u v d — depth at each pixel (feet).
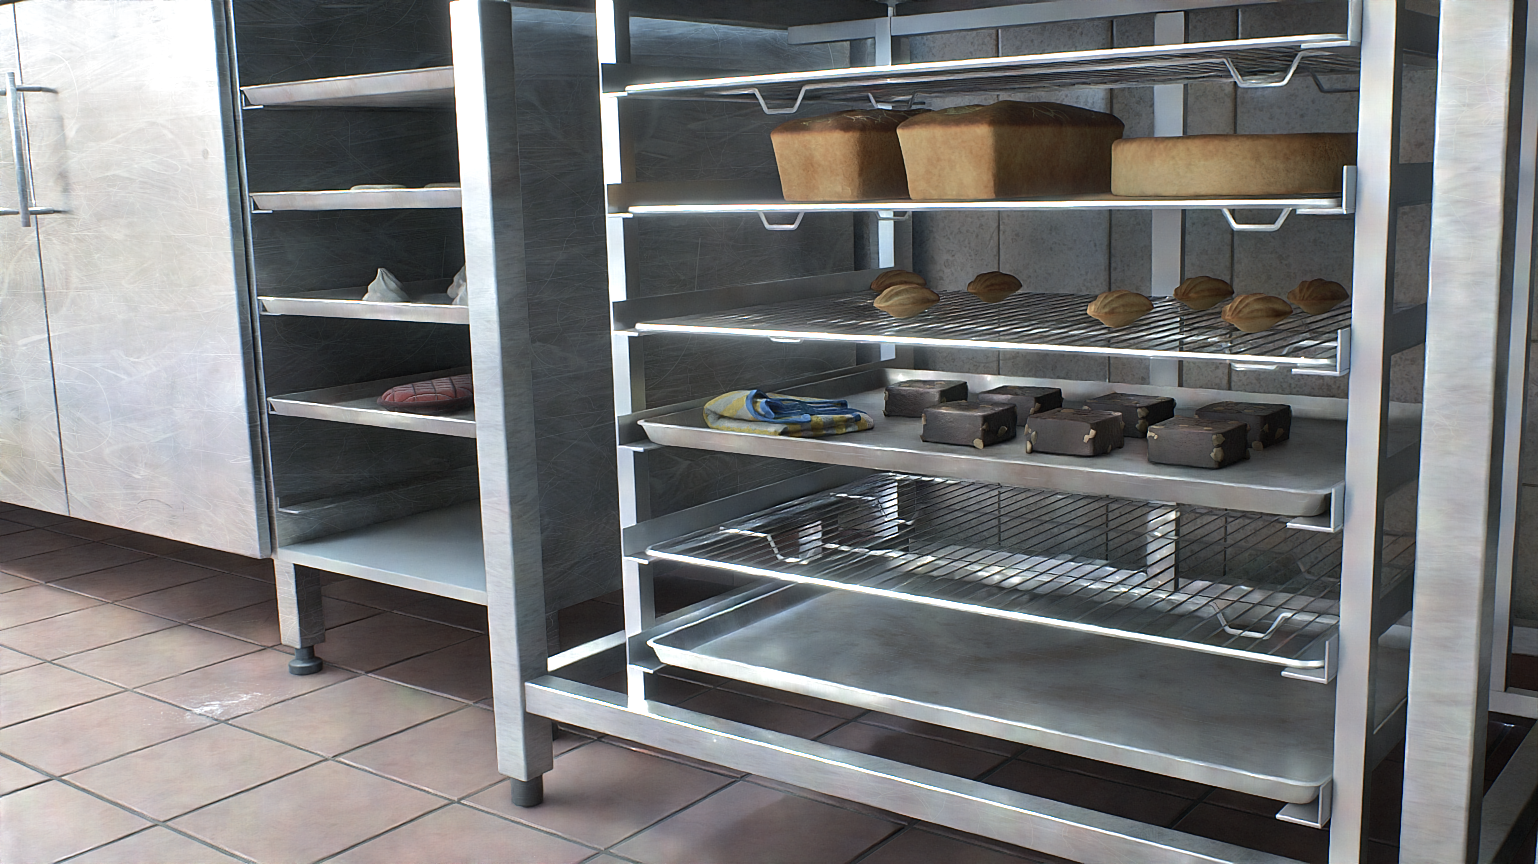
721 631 4.725
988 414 4.131
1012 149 3.911
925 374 5.254
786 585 5.073
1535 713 4.356
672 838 4.598
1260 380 5.663
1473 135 2.834
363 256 6.313
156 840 4.679
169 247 6.122
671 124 5.544
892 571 5.410
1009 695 4.112
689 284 5.701
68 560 8.277
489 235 4.502
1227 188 3.566
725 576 7.408
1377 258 3.070
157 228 6.154
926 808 3.880
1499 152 2.811
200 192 5.929
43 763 5.336
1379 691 4.050
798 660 4.460
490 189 4.474
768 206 3.946
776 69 6.007
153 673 6.303
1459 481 2.948
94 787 5.108
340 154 6.178
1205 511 4.713
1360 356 3.122
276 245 5.976
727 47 5.758
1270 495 3.268
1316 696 4.029
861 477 5.377
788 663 4.435
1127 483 3.471
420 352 6.596
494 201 4.489
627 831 4.659
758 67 5.916
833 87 4.535
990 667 4.346
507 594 4.709
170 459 6.369
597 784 5.025
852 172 4.130
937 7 5.958
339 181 6.185
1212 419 3.920
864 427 4.448
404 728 5.592
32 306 6.882
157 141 6.056
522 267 4.600
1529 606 5.210
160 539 8.714
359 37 6.200
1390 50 2.991
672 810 4.803
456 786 5.041
